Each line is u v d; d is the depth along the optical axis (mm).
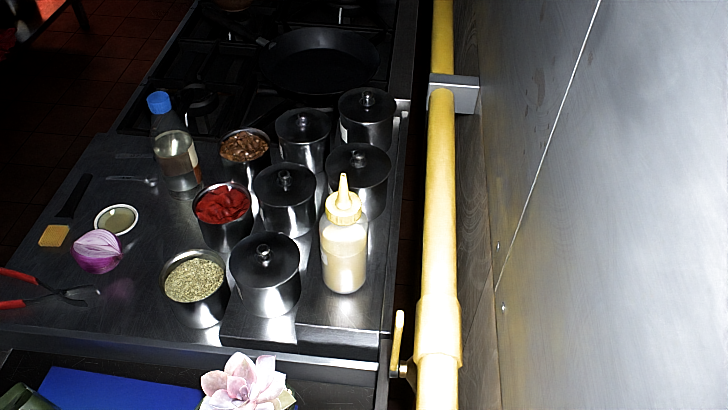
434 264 494
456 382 424
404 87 1010
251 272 716
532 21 402
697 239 159
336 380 759
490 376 447
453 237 522
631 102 214
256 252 719
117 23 2955
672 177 177
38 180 2132
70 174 1028
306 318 706
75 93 2520
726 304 143
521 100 415
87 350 769
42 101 2473
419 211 1960
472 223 628
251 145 1005
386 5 1910
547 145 331
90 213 963
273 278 712
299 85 1235
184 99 1195
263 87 1307
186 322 801
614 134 228
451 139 618
